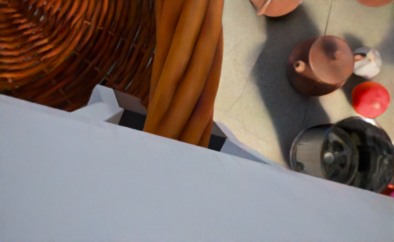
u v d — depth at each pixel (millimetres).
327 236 68
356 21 628
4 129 52
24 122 56
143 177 58
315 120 594
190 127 103
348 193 97
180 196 57
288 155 579
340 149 571
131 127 110
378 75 624
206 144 109
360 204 93
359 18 630
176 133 102
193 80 99
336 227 74
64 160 52
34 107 63
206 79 104
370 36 630
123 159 60
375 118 613
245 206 64
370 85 572
